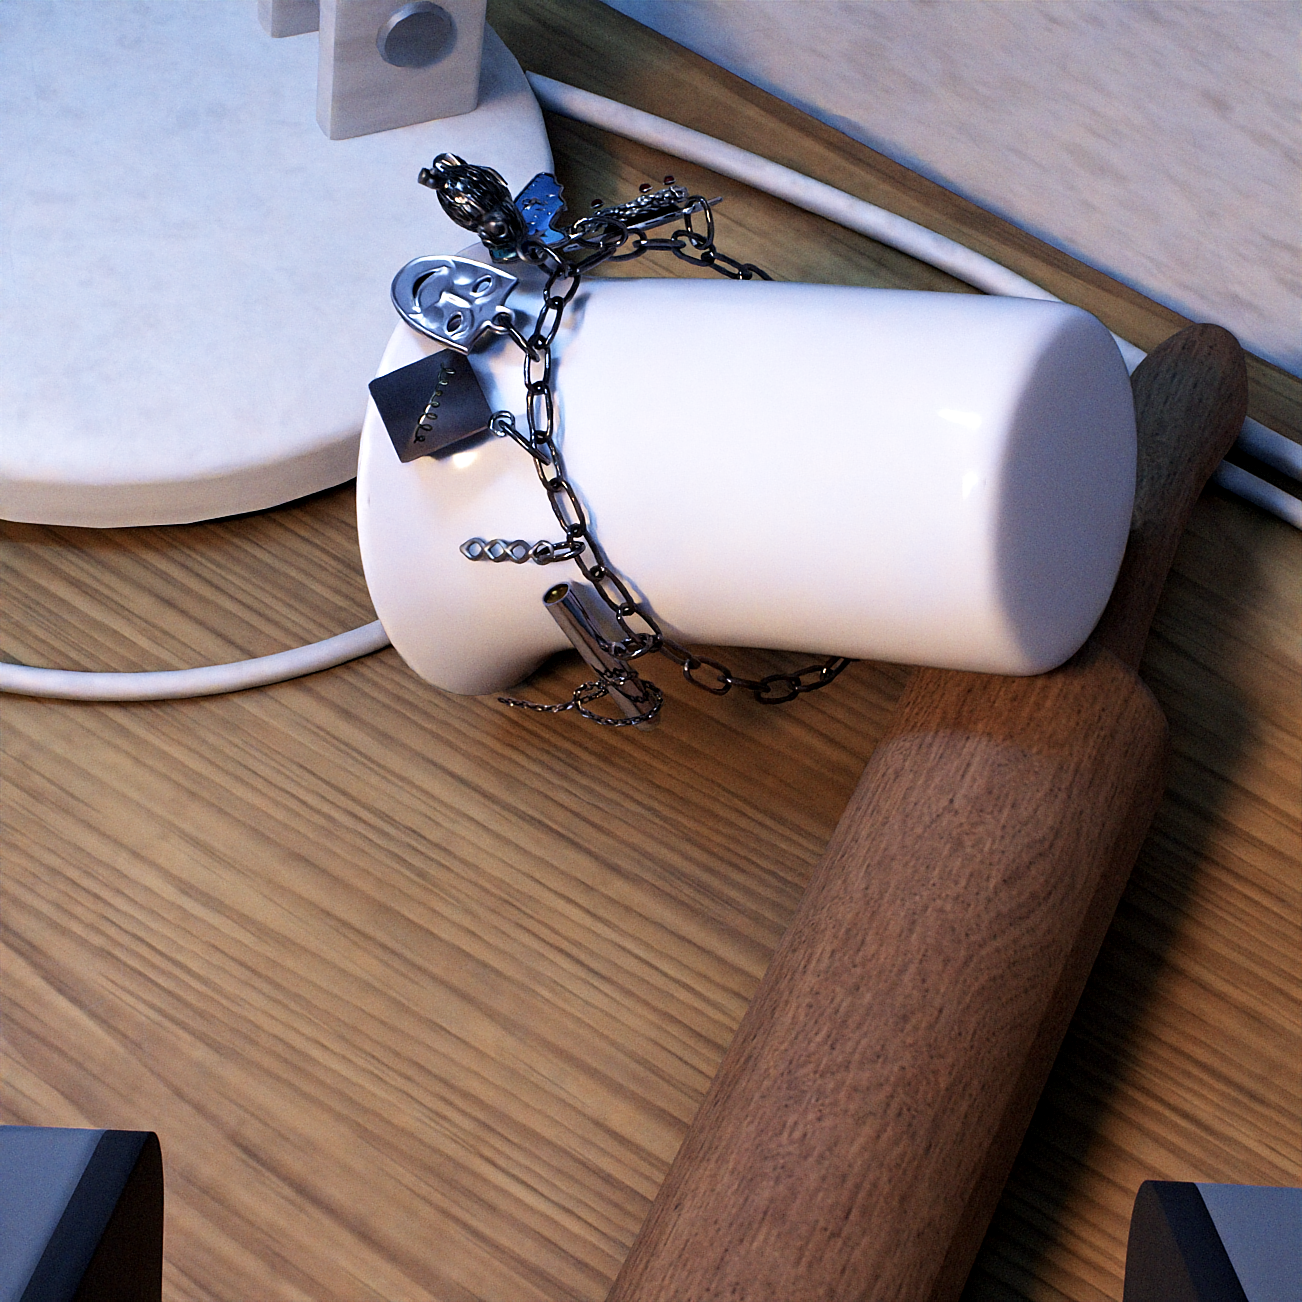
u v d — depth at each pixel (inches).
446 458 16.45
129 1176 4.42
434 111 19.66
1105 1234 16.19
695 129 21.22
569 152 20.93
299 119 19.57
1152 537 17.93
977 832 15.85
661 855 17.38
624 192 20.75
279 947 16.72
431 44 19.14
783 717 18.09
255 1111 16.08
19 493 17.93
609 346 16.32
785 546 15.78
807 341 15.88
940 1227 14.67
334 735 17.65
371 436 16.40
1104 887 16.21
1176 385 18.63
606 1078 16.43
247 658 17.92
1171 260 21.21
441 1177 15.96
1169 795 18.05
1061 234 21.64
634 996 16.77
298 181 19.22
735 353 16.00
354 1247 15.66
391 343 16.49
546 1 21.88
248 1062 16.25
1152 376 18.75
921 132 21.82
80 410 17.89
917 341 15.62
